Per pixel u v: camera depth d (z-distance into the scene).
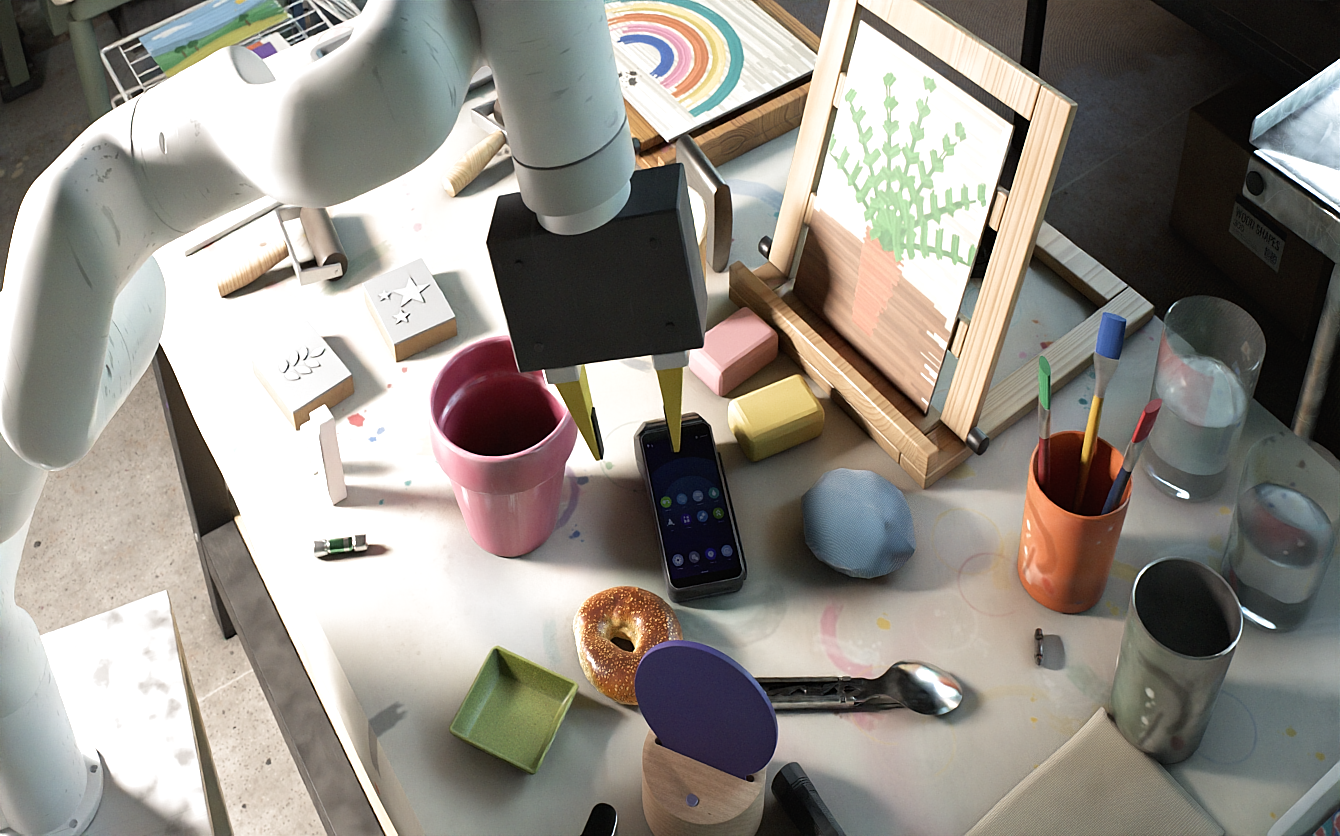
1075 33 3.106
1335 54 2.175
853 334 1.429
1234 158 2.432
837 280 1.442
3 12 3.507
